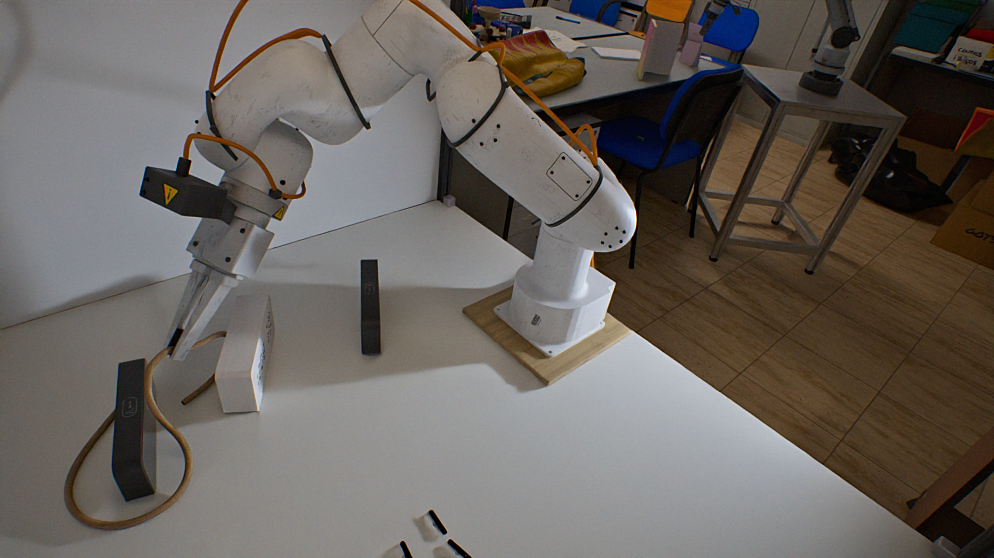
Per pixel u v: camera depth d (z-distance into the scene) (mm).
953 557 616
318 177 941
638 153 2309
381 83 576
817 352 2141
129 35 663
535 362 792
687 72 2424
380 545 568
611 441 708
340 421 684
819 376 2031
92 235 753
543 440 697
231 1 716
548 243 755
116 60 668
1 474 582
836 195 3367
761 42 3985
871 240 2946
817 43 2383
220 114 566
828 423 1849
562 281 777
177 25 690
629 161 2329
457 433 690
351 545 565
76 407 657
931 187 3238
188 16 693
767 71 2465
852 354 2156
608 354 838
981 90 3436
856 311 2396
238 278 619
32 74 623
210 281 622
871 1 3437
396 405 714
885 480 1687
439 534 585
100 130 695
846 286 2549
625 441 711
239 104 555
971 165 3207
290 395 707
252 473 615
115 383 691
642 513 632
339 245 985
